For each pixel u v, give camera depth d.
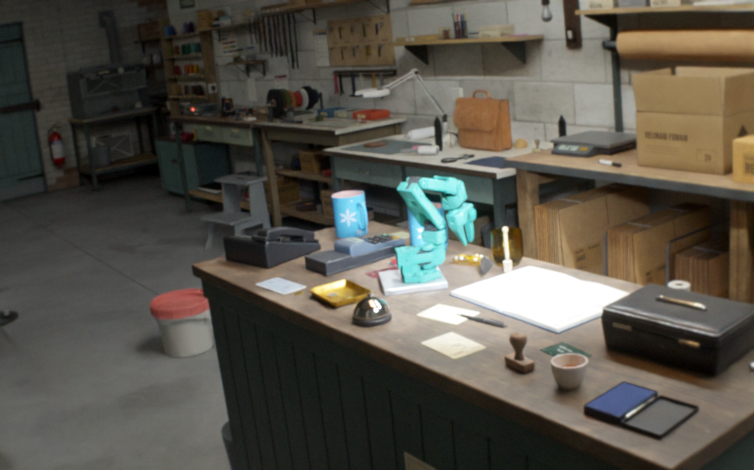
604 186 3.953
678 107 3.057
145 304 5.108
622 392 1.314
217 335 2.413
